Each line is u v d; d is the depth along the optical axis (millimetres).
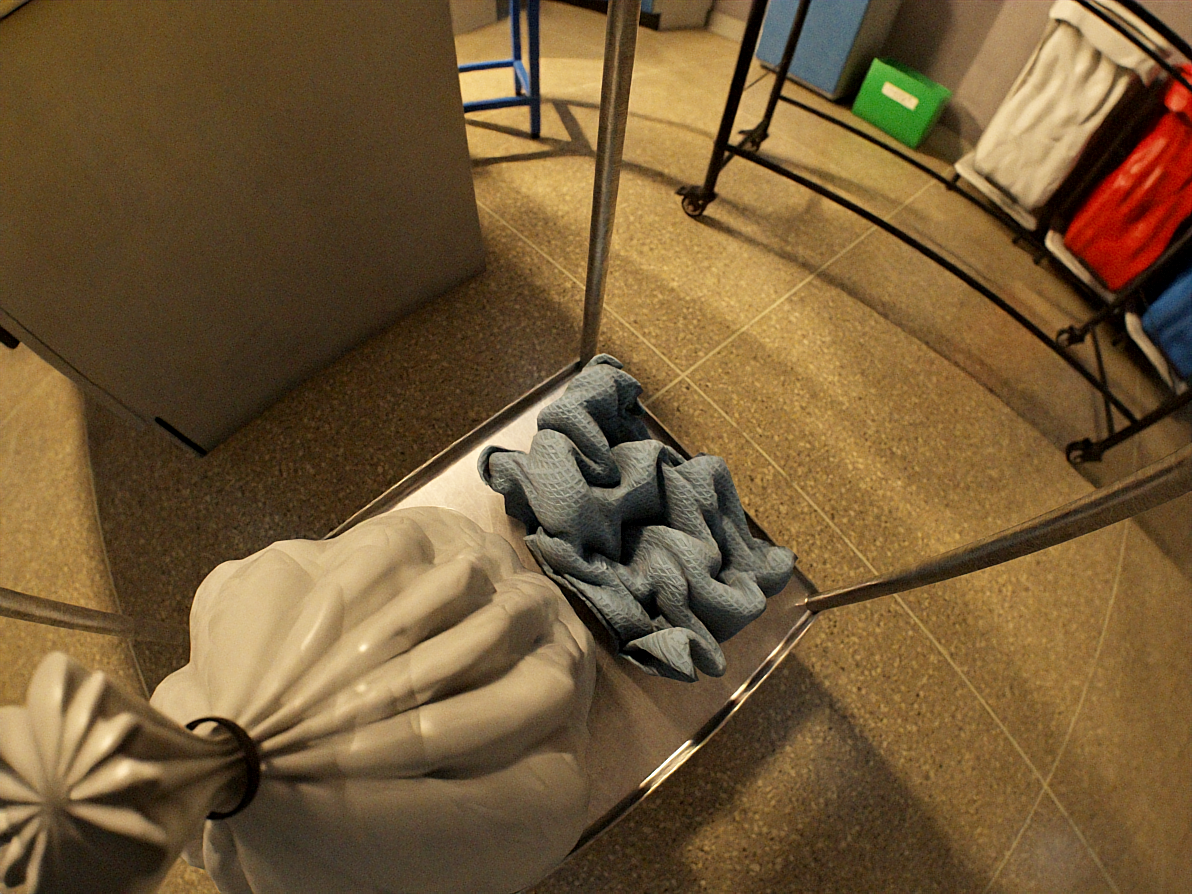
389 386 780
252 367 668
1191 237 452
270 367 697
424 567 272
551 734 232
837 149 1270
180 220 419
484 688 207
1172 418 862
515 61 1181
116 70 245
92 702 68
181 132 346
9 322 309
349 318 751
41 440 708
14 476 664
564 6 1953
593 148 1143
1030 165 941
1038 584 634
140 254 406
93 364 439
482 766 187
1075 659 561
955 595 633
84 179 295
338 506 682
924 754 520
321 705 160
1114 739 473
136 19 223
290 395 768
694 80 1444
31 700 64
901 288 957
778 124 1311
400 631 197
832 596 420
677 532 398
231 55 322
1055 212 1162
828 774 520
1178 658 521
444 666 192
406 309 835
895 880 433
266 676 164
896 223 1091
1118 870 336
